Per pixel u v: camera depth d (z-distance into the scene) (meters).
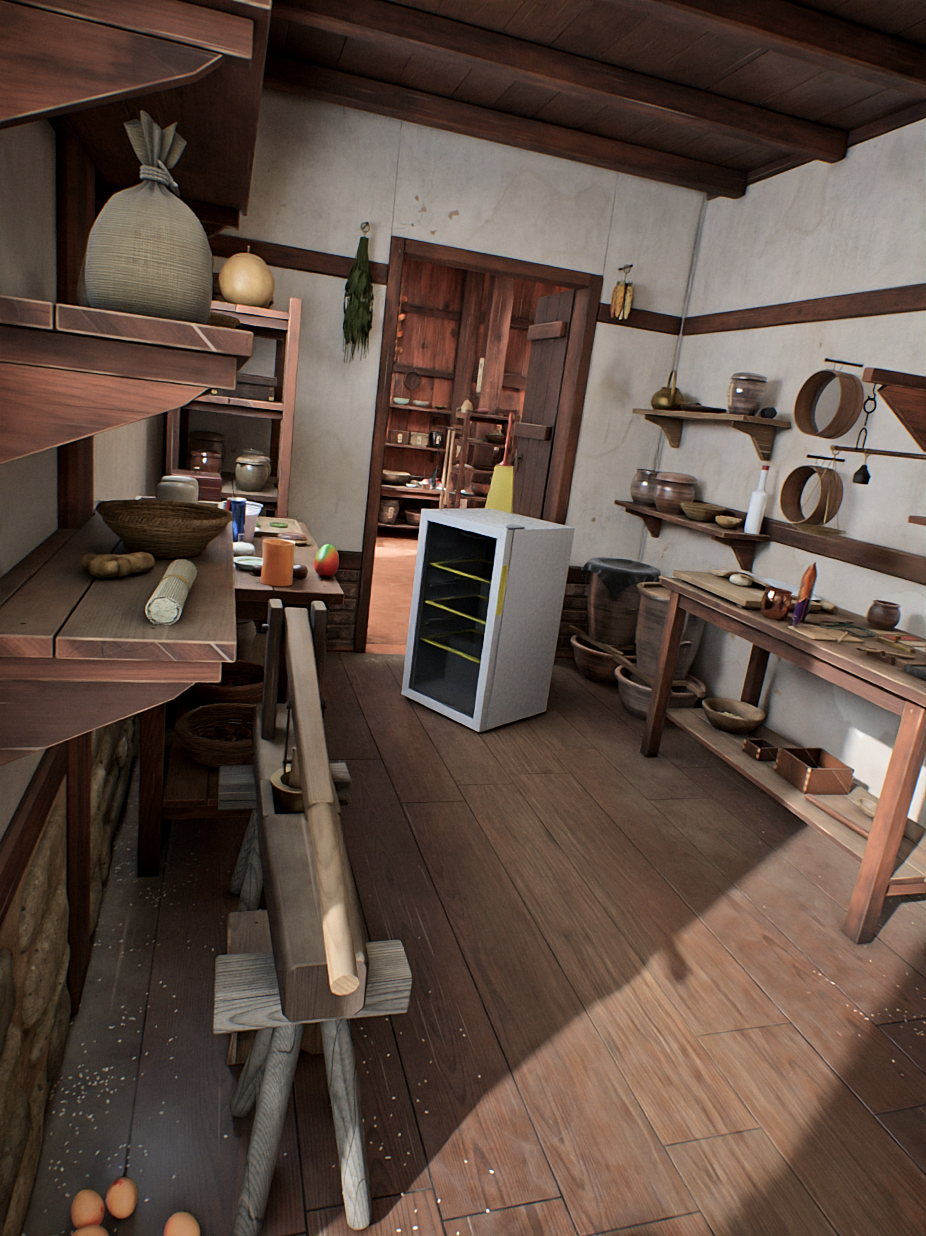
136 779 2.503
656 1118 1.497
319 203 3.439
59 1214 1.196
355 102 3.068
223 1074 1.474
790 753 2.628
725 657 3.605
